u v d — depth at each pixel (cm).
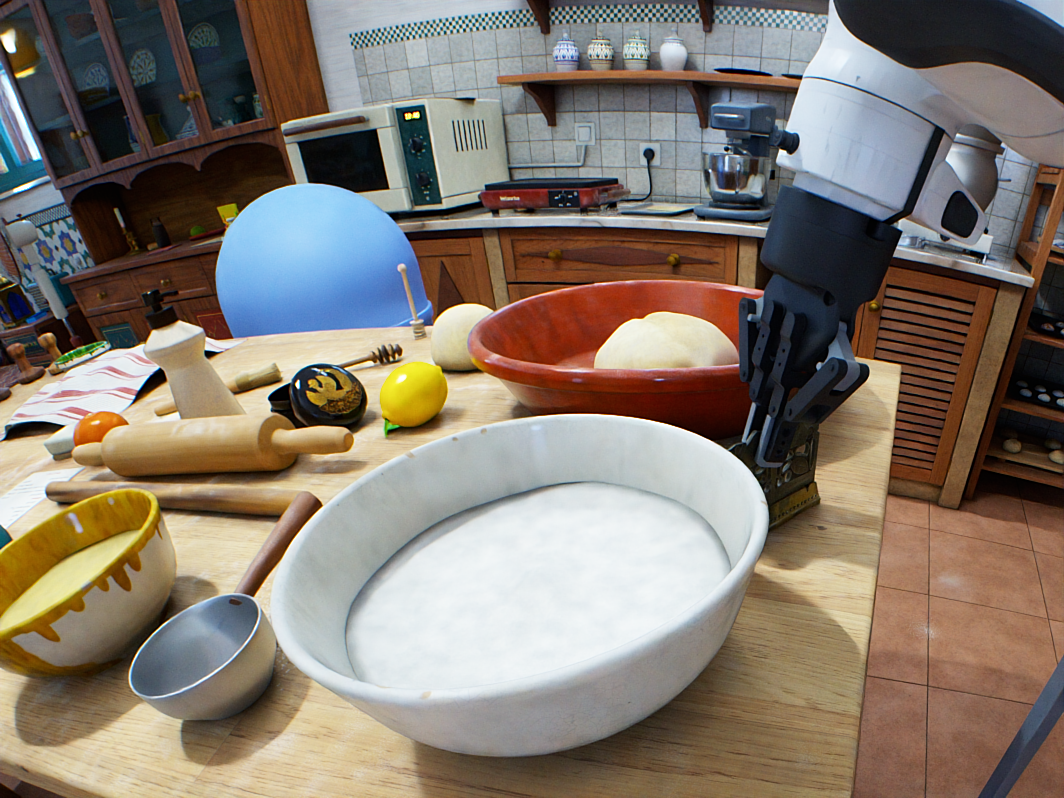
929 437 191.9
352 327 87.0
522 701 19.6
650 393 41.7
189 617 25.6
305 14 97.4
